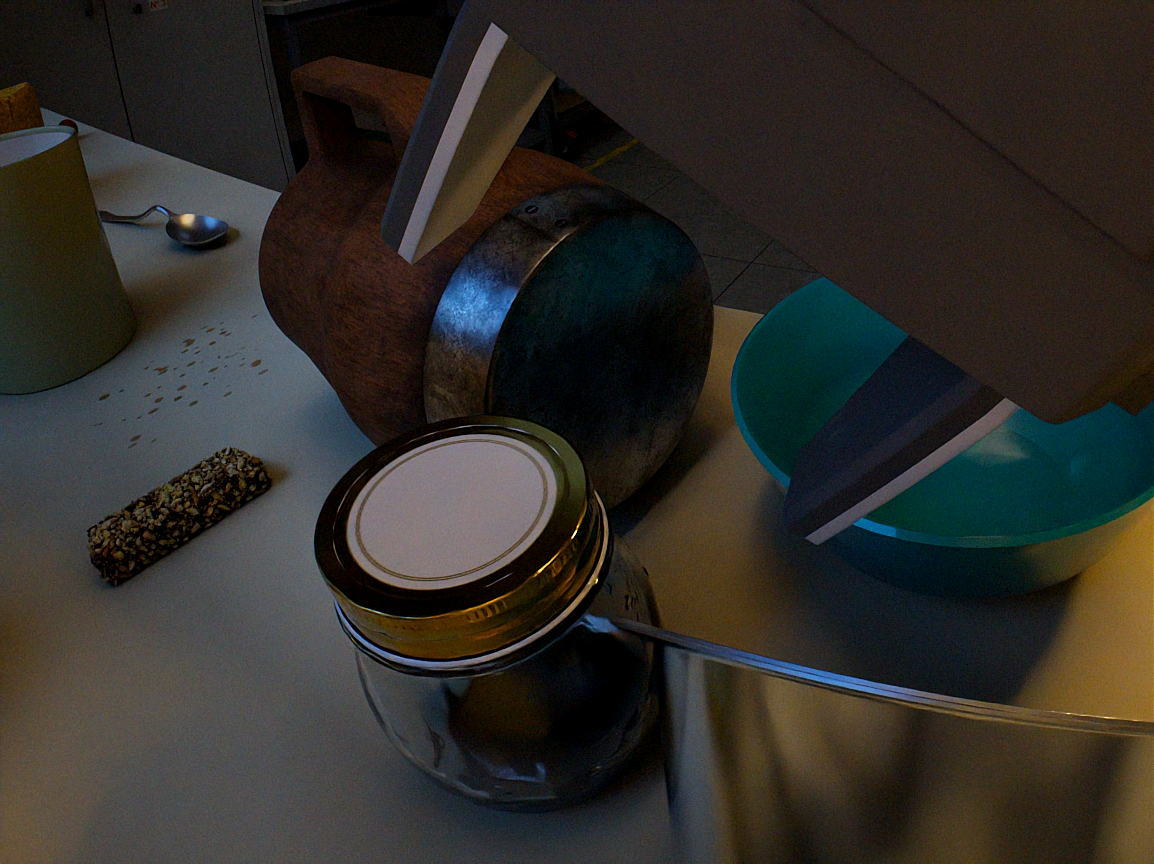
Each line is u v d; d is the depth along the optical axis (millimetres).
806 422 257
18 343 231
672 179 2872
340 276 202
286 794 114
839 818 72
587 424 214
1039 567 168
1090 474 241
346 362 193
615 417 226
